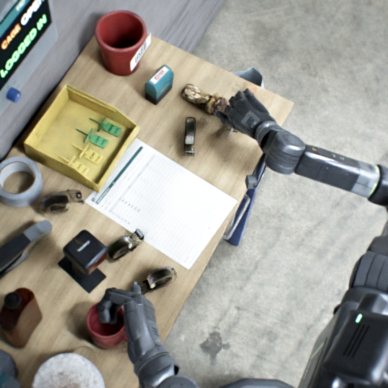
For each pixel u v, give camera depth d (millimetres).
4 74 1583
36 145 1904
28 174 1874
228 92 2008
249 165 1922
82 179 1839
